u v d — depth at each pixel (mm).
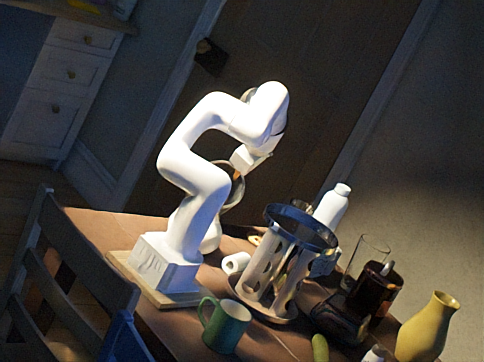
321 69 3667
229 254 2682
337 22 3647
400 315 3217
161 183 4204
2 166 4471
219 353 2185
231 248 2722
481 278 3021
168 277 2297
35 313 2526
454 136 3186
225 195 2291
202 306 2234
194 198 2300
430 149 3246
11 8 4508
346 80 3571
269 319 2390
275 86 2446
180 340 2169
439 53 3283
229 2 4070
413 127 3311
